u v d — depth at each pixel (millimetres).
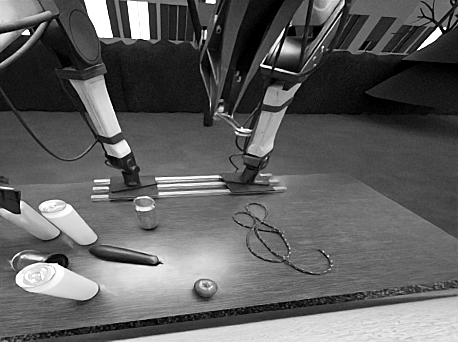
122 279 405
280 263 451
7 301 362
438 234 546
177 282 405
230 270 431
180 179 686
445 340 133
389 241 518
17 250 449
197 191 626
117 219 540
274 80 355
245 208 600
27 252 364
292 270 438
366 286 415
